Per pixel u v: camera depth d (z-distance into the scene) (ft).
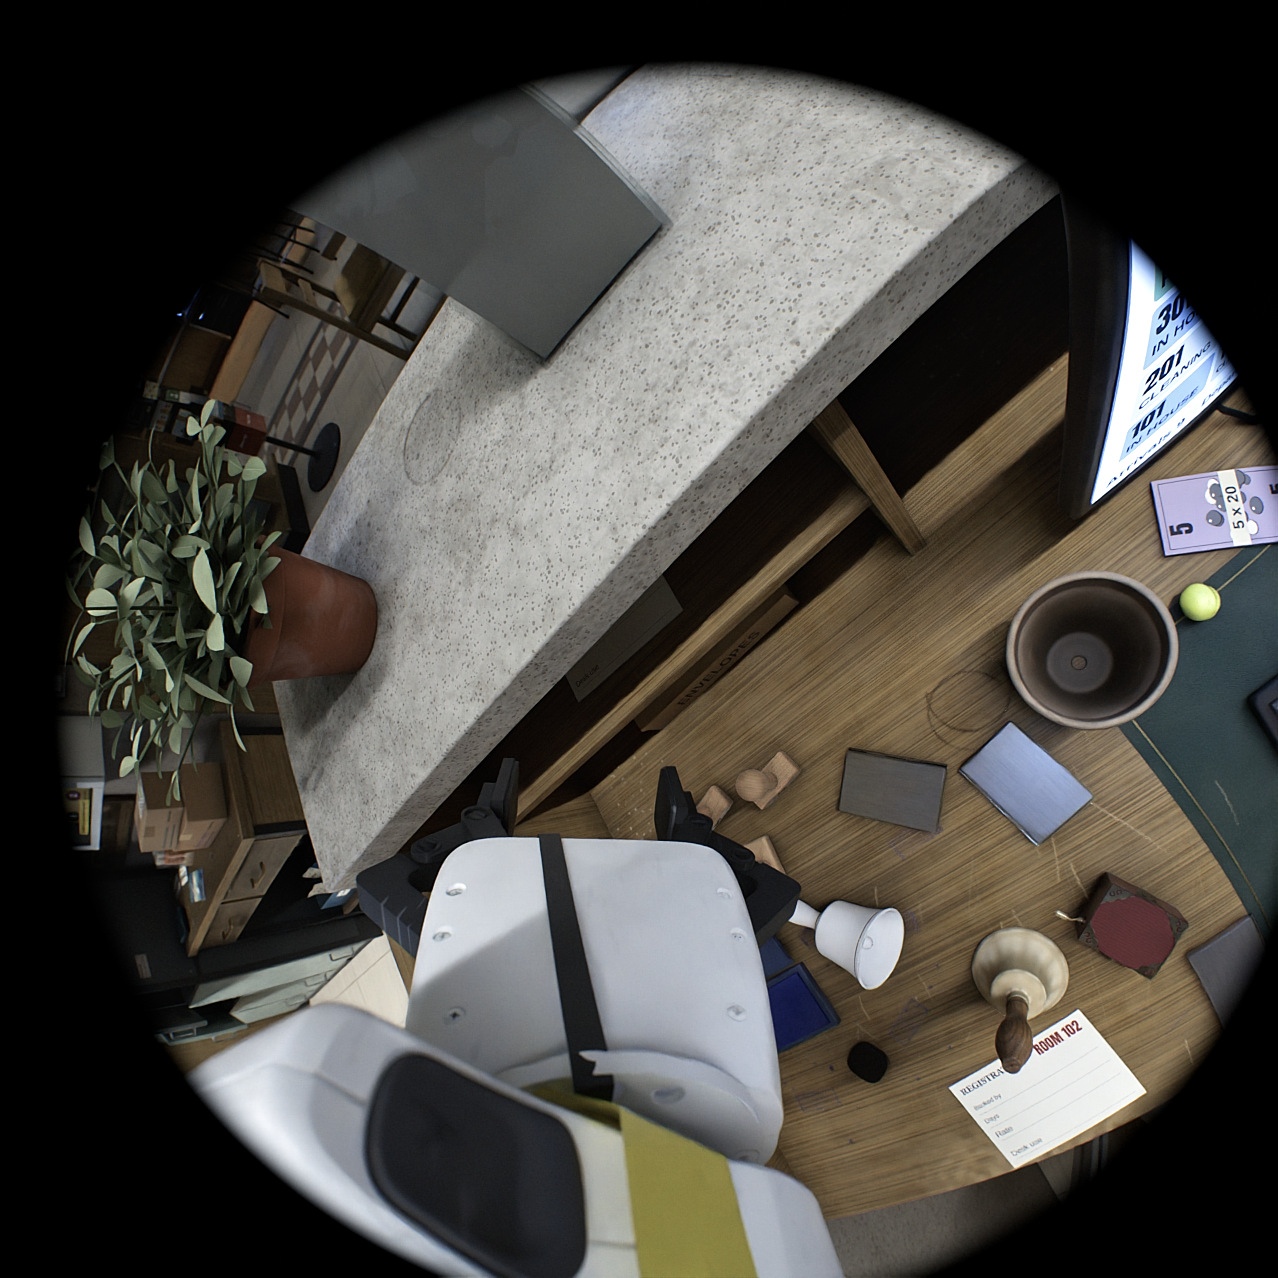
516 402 1.114
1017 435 1.572
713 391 0.851
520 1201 0.186
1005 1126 1.478
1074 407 0.801
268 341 12.930
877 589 1.795
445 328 1.294
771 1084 0.383
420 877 0.615
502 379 1.146
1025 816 1.499
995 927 1.556
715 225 0.863
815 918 1.748
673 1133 0.250
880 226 0.709
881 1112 1.691
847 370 0.828
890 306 0.752
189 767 4.507
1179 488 1.319
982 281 1.621
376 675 1.365
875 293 0.719
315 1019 0.177
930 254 0.698
